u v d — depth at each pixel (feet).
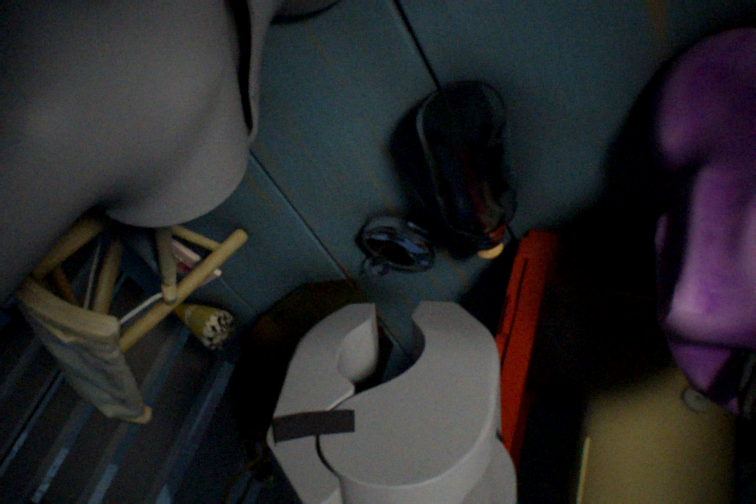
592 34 0.811
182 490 2.961
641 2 0.755
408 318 1.598
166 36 0.543
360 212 1.321
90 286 1.410
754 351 0.624
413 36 0.937
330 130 1.157
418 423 0.578
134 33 0.523
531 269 1.082
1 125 0.508
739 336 0.602
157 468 3.133
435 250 1.255
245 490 1.296
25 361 4.526
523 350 0.995
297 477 0.535
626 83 0.846
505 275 1.292
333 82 1.059
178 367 3.548
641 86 0.841
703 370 0.680
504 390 0.964
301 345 0.742
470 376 0.634
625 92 0.857
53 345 1.068
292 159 1.271
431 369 0.655
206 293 1.994
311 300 1.601
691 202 0.675
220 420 3.125
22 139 0.511
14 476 3.668
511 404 0.948
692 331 0.625
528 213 1.120
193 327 1.998
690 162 0.749
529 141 0.991
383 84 1.019
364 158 1.180
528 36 0.849
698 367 0.683
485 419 0.571
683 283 0.627
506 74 0.911
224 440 3.028
